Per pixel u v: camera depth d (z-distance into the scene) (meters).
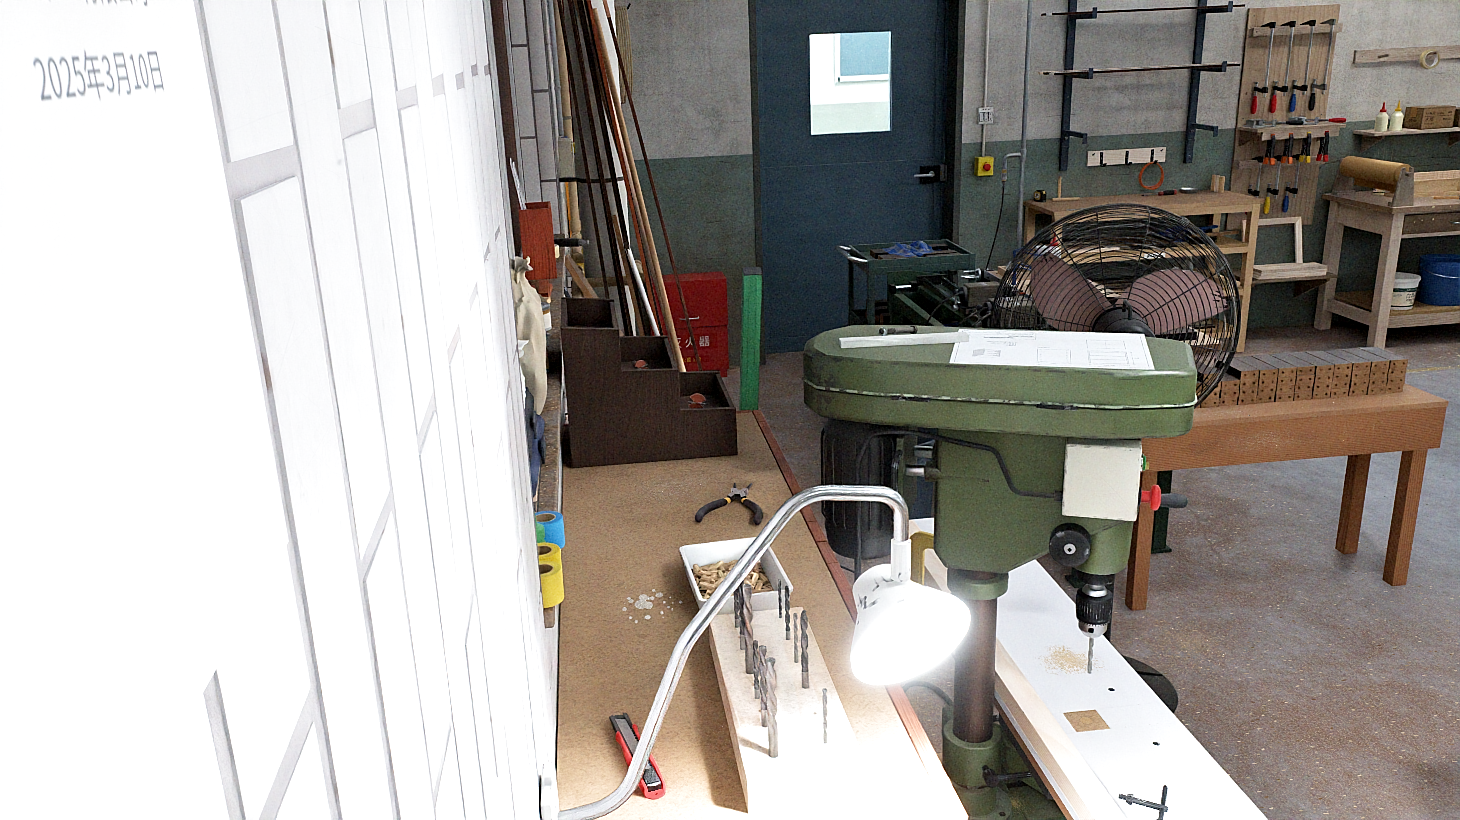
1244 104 6.595
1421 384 5.922
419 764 0.427
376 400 0.396
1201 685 3.355
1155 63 6.474
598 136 3.757
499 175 1.071
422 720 0.447
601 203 3.824
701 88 6.193
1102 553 1.870
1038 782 1.956
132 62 0.197
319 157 0.338
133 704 0.177
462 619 0.581
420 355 0.500
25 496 0.149
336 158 0.362
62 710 0.155
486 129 0.963
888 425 1.932
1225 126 6.639
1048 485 1.849
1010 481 1.838
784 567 1.665
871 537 1.972
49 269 0.161
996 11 6.272
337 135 0.366
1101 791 1.780
